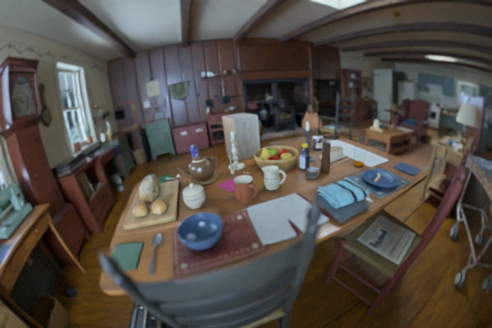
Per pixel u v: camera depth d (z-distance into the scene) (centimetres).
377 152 114.6
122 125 380.1
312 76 483.7
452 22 92.8
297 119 534.4
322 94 540.1
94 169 202.3
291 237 57.2
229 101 445.9
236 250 54.4
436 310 53.2
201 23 264.2
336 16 223.4
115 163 297.5
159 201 72.0
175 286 25.5
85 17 101.2
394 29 213.9
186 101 413.5
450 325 35.9
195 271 47.5
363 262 114.1
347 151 121.1
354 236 87.5
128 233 63.9
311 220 30.1
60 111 156.1
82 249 142.1
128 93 358.4
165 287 25.5
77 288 95.9
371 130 281.2
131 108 374.1
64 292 83.2
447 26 107.1
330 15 233.6
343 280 105.0
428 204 149.4
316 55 474.4
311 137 426.8
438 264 83.4
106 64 308.0
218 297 28.8
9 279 26.7
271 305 42.4
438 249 95.3
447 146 116.1
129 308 92.2
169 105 403.4
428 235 43.7
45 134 127.6
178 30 274.6
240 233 61.3
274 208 71.8
